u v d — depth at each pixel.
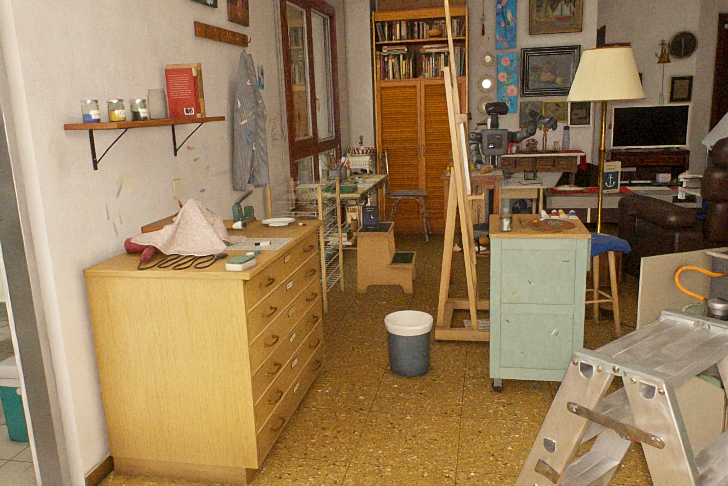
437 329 3.448
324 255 3.934
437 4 5.882
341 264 4.424
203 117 2.645
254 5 3.743
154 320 2.133
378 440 2.470
